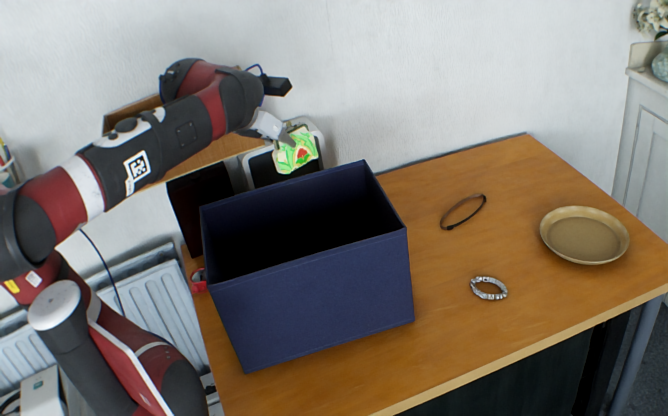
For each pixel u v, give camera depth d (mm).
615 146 2152
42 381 1182
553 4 1567
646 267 1389
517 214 1551
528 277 1379
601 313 1289
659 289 1348
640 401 1990
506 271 1396
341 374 1205
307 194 1295
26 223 510
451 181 1674
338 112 1542
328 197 1323
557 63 1747
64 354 614
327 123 1551
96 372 660
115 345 608
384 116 1620
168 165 659
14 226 496
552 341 1266
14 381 1384
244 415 1143
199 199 1386
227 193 1416
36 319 575
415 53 1512
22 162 1150
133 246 1504
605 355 1623
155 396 662
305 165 1516
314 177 1269
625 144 2119
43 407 1138
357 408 1145
